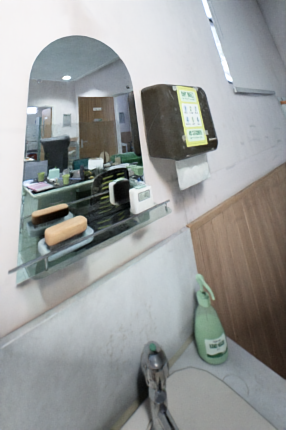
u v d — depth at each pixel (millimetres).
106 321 430
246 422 357
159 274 540
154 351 383
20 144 474
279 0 2572
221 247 731
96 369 391
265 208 1009
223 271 696
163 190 676
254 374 439
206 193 796
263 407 385
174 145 610
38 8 636
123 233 544
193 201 738
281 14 2533
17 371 330
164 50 978
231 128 1103
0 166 436
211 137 736
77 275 448
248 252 811
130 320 459
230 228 797
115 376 405
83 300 420
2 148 450
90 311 420
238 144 1088
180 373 441
